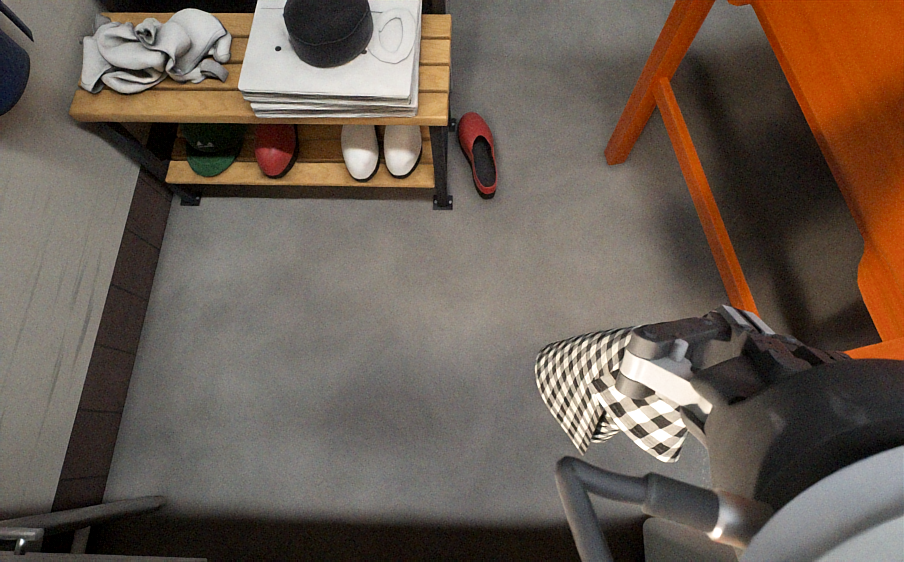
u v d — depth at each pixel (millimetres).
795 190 1455
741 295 975
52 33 1049
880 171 609
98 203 1191
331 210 1463
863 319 1332
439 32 1106
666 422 307
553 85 1588
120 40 1037
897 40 560
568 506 109
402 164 1252
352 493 1220
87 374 1169
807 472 103
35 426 1030
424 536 1187
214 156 1328
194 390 1306
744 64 1599
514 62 1619
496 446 1248
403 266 1404
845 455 99
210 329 1357
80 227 1137
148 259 1381
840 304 1346
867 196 633
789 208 1438
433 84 1062
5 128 949
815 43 670
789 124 1526
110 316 1239
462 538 1184
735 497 108
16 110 971
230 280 1400
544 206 1454
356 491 1221
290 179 1320
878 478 80
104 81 1038
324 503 1214
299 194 1482
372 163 1267
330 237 1436
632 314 1348
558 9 1685
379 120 1050
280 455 1251
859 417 105
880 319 661
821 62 666
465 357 1320
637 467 1226
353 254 1418
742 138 1514
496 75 1604
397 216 1453
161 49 977
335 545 1185
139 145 1225
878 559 68
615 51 1625
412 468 1235
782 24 721
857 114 626
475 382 1299
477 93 1584
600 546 102
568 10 1683
